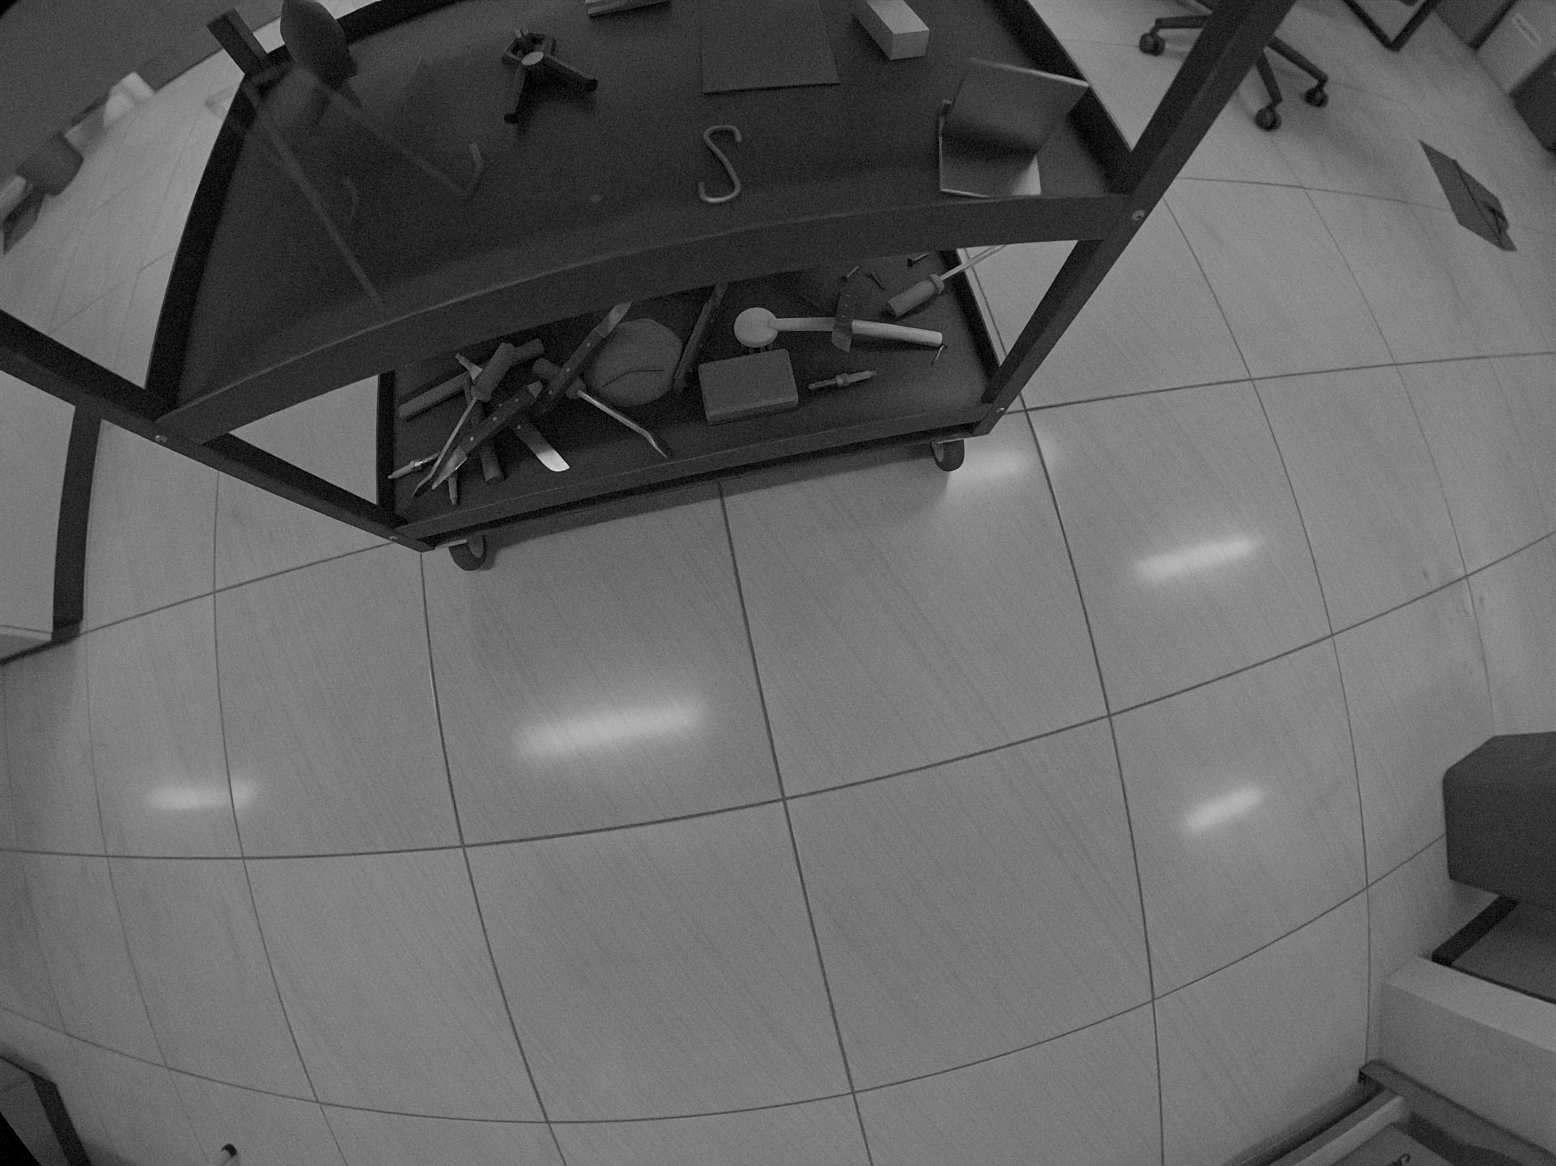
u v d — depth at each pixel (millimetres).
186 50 1067
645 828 763
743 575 827
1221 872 746
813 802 772
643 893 746
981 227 353
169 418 304
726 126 371
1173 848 756
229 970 689
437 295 349
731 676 802
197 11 117
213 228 371
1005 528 841
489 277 351
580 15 408
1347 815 757
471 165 372
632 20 404
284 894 724
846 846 762
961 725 791
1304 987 701
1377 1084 642
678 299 713
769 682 801
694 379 693
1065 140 378
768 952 732
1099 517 846
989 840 762
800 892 749
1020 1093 685
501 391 659
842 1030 711
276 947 705
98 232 1003
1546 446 899
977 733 789
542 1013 708
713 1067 697
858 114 379
